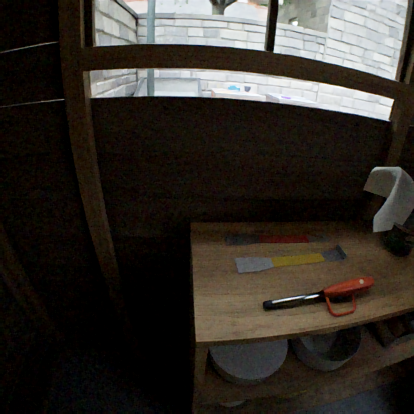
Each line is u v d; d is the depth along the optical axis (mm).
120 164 519
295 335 344
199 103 464
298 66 410
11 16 324
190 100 460
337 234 562
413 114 493
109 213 584
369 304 379
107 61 382
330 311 365
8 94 405
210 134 500
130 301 773
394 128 492
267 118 489
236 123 491
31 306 735
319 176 573
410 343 632
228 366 545
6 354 581
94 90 1535
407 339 626
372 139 526
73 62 374
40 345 794
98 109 451
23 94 411
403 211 441
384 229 384
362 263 473
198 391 463
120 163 518
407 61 414
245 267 457
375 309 368
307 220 644
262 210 613
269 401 789
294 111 484
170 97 453
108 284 680
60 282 707
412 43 388
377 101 3183
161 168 533
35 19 338
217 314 368
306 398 789
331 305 382
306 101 2536
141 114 466
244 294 405
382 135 522
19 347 658
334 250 506
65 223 589
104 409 756
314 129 507
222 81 3004
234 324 353
